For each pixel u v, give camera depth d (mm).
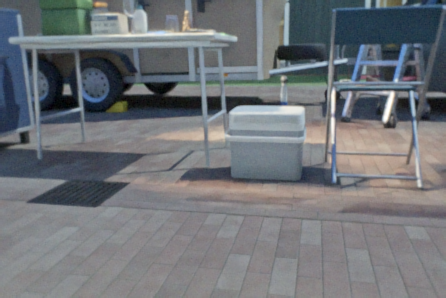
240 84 8224
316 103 5066
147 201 1788
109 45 2248
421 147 2709
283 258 1282
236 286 1132
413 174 2125
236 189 1928
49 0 2313
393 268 1214
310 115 4126
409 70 3986
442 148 2674
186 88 7477
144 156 2577
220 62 2623
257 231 1477
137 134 3283
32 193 1913
